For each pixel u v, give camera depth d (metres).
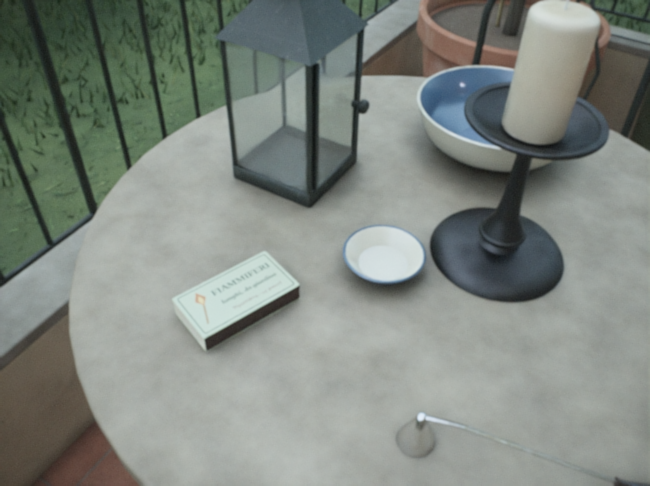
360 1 1.799
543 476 0.475
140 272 0.637
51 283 1.121
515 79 0.518
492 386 0.538
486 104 0.572
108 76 1.058
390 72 2.038
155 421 0.507
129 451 0.486
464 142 0.714
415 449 0.484
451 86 0.853
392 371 0.549
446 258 0.645
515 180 0.590
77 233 1.225
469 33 1.800
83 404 1.244
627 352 0.568
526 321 0.595
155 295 0.613
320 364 0.554
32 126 2.194
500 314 0.602
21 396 1.073
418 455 0.485
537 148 0.527
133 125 2.204
